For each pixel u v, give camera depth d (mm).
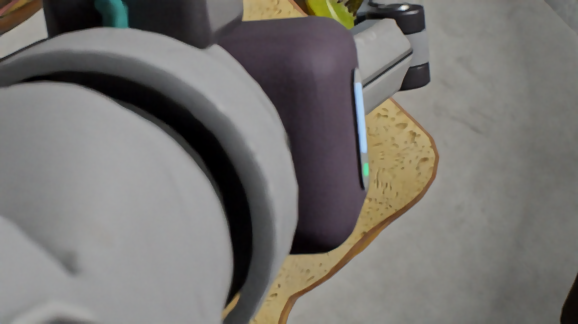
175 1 140
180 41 142
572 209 349
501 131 356
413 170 326
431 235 355
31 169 95
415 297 354
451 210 355
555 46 356
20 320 64
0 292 66
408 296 354
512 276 349
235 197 128
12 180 95
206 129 126
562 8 368
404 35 209
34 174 94
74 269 86
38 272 72
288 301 328
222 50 147
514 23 359
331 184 147
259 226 124
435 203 356
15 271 69
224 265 113
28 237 88
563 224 348
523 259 349
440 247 354
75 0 145
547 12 358
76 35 132
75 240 87
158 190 101
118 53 123
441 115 359
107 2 138
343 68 147
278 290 328
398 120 328
